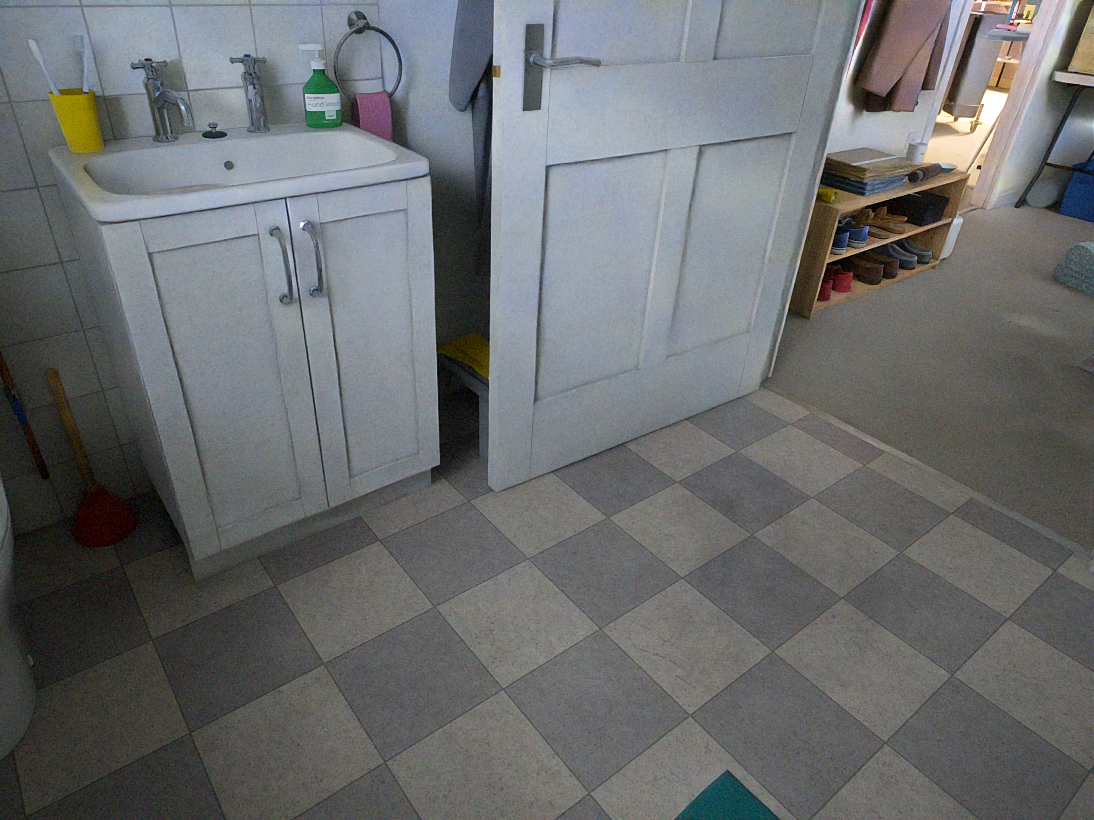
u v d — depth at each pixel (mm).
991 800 1254
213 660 1423
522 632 1514
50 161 1344
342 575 1626
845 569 1711
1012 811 1239
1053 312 3037
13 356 1514
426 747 1290
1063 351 2733
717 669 1457
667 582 1651
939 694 1430
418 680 1405
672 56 1567
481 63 1731
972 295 3154
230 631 1484
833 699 1410
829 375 2498
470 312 2223
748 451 2097
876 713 1388
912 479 2018
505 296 1594
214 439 1414
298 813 1184
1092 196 4096
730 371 2234
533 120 1429
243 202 1229
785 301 2318
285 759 1260
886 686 1441
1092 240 3866
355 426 1609
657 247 1799
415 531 1756
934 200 3139
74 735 1280
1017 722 1385
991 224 4026
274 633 1484
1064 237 3889
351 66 1670
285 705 1348
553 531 1777
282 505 1578
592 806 1215
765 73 1730
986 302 3096
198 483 1426
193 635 1471
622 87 1514
